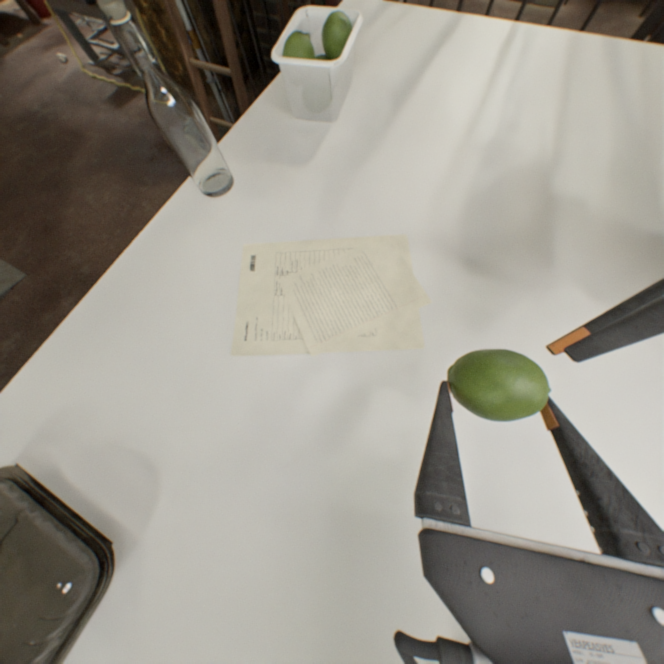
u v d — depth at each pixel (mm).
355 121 511
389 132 495
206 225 444
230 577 277
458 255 395
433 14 626
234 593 272
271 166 483
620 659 100
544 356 336
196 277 409
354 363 348
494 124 486
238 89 1303
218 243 429
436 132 488
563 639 105
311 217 436
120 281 415
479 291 373
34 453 332
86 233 1628
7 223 1698
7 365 1351
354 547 279
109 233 1617
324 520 289
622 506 137
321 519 290
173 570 282
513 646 105
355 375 342
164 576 281
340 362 349
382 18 633
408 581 267
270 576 275
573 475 158
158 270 418
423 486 151
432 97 522
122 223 1639
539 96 505
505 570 120
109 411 345
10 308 1471
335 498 296
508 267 383
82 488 315
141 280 413
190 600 272
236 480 308
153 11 1410
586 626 107
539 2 2177
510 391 167
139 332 382
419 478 157
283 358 356
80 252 1579
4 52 2457
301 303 381
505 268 383
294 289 390
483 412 182
